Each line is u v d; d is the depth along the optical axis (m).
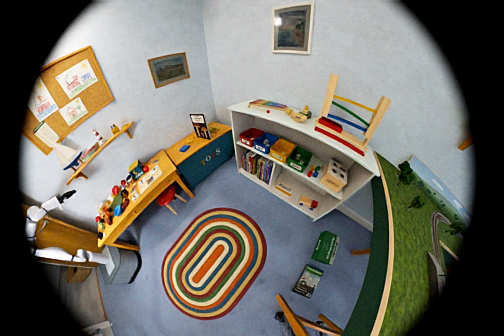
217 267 0.711
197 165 1.144
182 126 1.138
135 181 0.705
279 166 1.063
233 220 1.026
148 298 0.339
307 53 0.369
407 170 0.165
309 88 0.555
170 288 0.490
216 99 1.241
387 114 0.257
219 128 1.266
